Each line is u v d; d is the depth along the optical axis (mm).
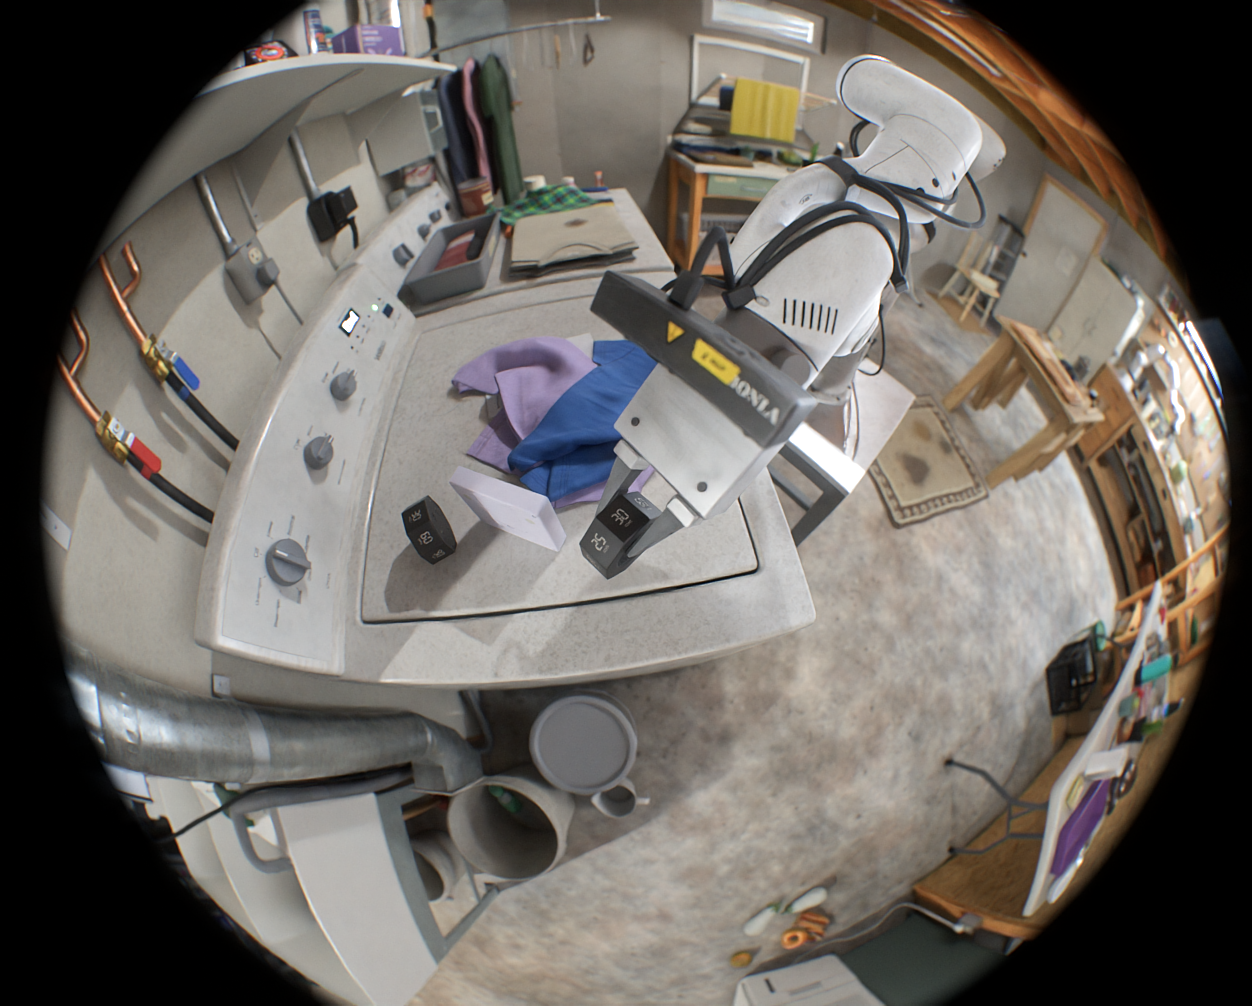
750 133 1193
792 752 984
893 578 1256
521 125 1269
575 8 594
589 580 372
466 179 884
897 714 998
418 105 457
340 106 253
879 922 496
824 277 166
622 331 174
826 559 1310
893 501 1411
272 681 320
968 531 1331
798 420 146
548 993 409
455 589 367
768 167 1373
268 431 285
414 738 501
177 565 192
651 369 498
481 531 399
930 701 999
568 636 345
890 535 1345
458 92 638
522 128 1288
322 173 382
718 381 148
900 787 848
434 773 553
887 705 1022
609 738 841
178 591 186
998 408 1749
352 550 387
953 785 790
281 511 290
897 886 594
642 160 1609
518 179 1166
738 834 851
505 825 811
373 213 649
